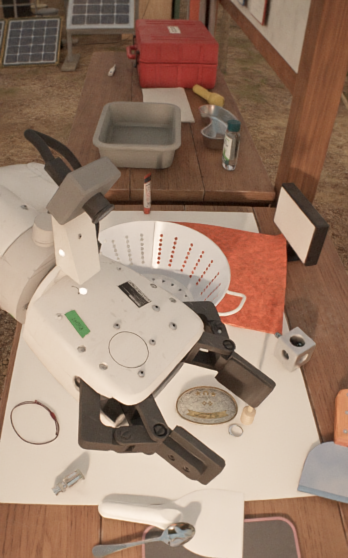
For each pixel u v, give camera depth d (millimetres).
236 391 354
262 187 1175
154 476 635
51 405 708
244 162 1265
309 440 679
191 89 1656
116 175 277
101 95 1586
